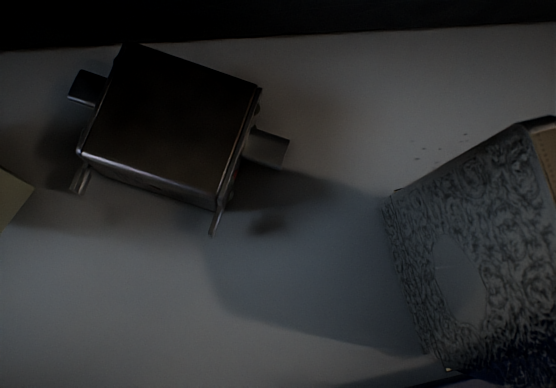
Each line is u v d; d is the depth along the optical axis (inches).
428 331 6.75
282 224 7.44
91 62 7.60
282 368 7.02
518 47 8.56
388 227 7.30
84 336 6.79
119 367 6.77
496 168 4.31
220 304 7.09
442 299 6.04
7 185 5.73
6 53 7.47
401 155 7.89
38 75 7.46
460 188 4.99
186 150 6.32
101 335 6.82
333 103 7.94
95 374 6.71
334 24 7.75
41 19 6.64
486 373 5.42
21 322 6.74
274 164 6.94
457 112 8.17
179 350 6.90
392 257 7.42
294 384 6.99
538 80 8.47
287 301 7.21
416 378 7.21
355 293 7.36
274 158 6.95
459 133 8.09
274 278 7.26
